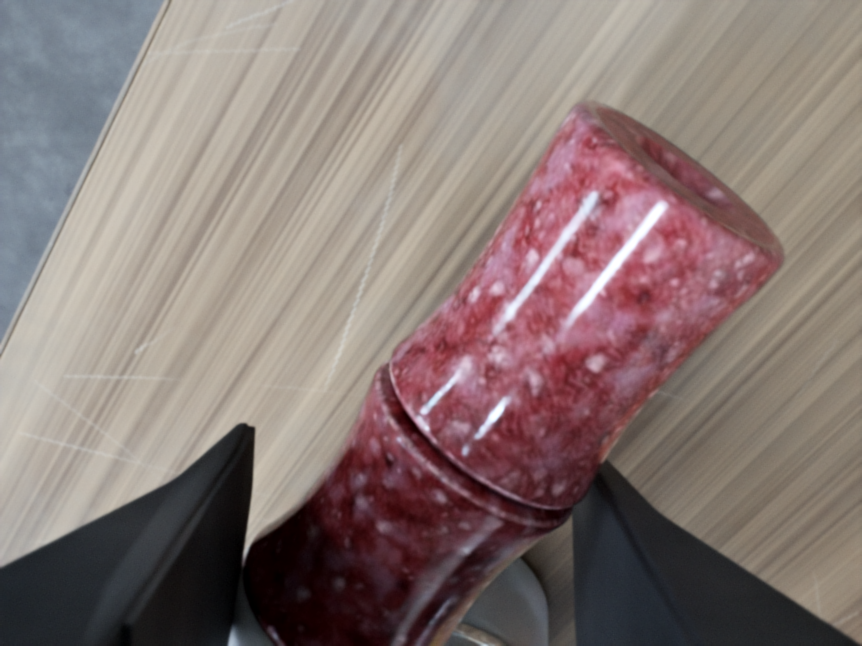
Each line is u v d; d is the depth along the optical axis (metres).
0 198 1.126
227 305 0.258
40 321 0.265
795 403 0.261
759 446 0.269
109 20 1.014
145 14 1.009
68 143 1.086
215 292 0.257
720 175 0.231
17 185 1.116
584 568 0.179
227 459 0.172
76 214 0.248
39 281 0.259
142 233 0.250
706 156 0.229
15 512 0.301
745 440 0.268
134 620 0.124
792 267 0.241
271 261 0.251
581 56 0.220
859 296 0.244
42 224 1.138
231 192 0.242
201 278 0.255
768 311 0.248
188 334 0.264
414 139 0.232
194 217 0.246
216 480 0.164
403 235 0.245
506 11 0.216
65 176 1.106
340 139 0.233
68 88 1.054
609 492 0.171
